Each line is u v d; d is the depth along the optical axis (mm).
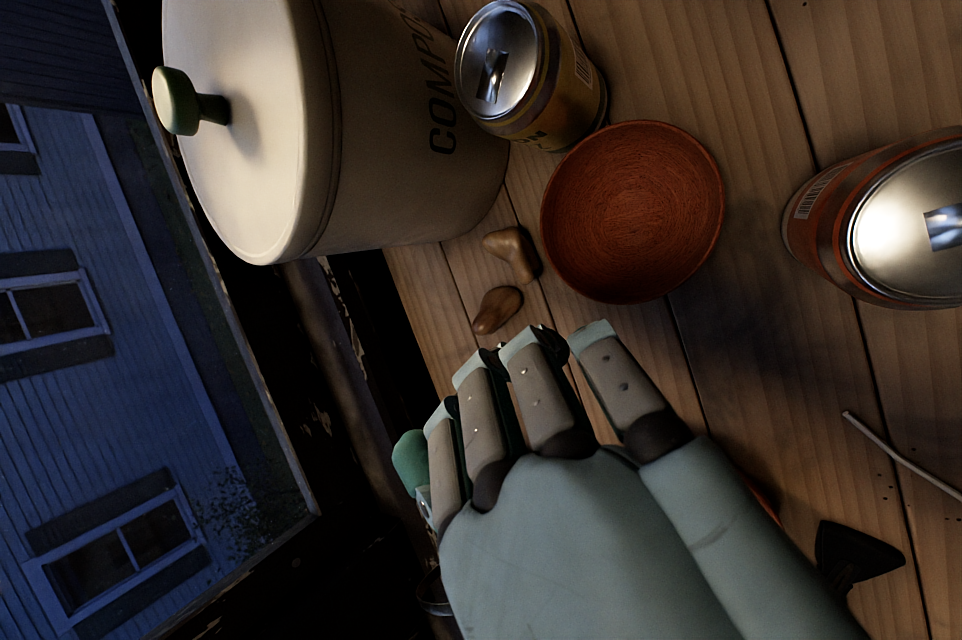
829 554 241
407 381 503
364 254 497
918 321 191
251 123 186
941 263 109
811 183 174
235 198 223
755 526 57
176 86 172
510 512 74
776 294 227
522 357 107
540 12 166
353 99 175
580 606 60
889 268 116
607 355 91
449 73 236
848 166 136
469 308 390
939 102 166
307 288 436
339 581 384
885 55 172
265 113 176
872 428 216
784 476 253
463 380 121
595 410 332
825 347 219
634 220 259
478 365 121
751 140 213
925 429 201
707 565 57
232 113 196
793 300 223
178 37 211
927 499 208
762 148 211
